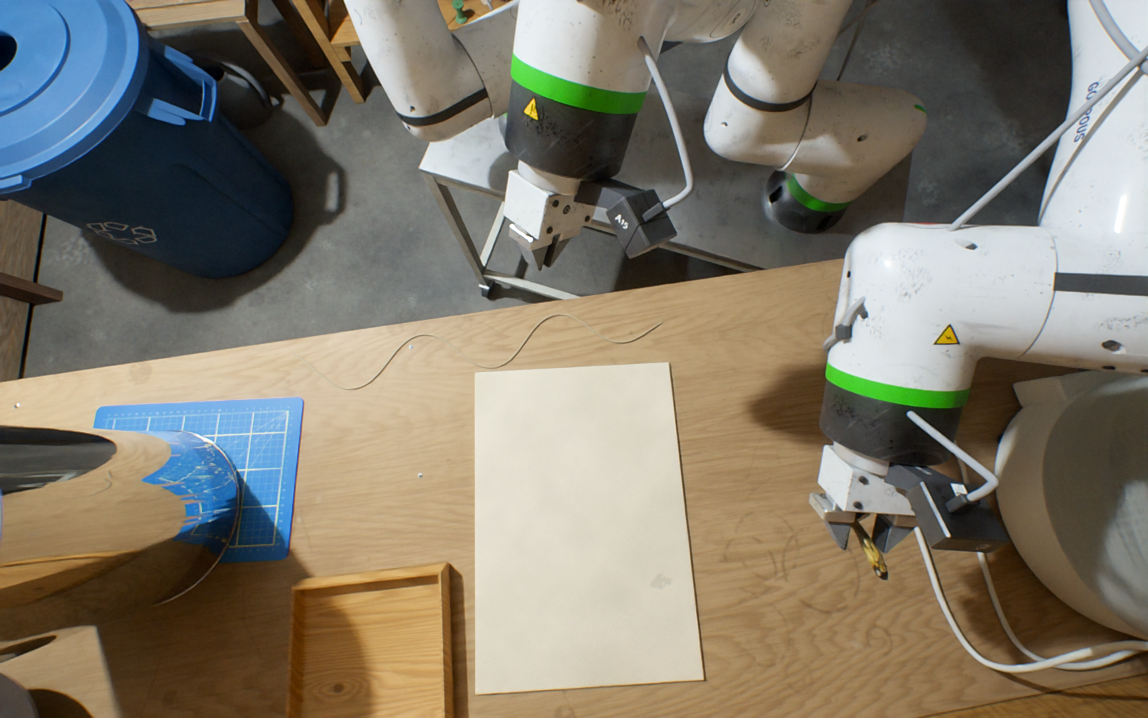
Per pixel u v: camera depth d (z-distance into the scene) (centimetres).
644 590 60.9
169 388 68.0
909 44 193.7
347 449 65.8
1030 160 33.1
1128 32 32.0
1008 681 58.8
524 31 30.5
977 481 65.0
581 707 57.9
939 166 178.7
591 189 36.2
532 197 37.6
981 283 32.9
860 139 66.1
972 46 193.5
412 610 59.9
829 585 61.5
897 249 35.6
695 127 93.7
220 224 141.4
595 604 60.5
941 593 60.8
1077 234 32.2
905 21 196.8
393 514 63.6
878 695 58.3
